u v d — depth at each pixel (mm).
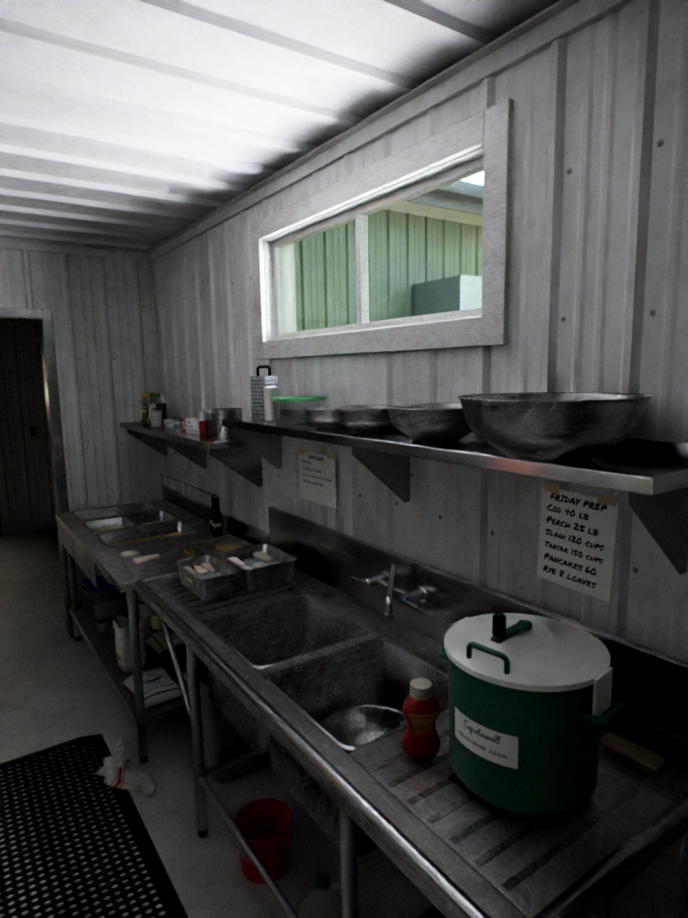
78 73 1747
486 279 1708
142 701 2769
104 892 2103
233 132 2154
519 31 1520
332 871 2185
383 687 2055
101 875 2184
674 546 1279
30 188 2802
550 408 1153
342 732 1900
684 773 1339
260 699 1644
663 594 1393
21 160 2438
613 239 1409
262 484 3061
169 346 4103
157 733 3047
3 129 2131
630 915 1546
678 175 1273
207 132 2134
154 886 2124
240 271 3072
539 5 1462
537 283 1595
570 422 1157
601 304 1447
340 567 2465
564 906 997
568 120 1475
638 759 1343
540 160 1551
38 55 1645
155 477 4408
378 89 1882
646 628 1434
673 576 1369
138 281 4175
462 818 1218
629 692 1438
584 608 1570
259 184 2711
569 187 1490
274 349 2803
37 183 2660
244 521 3344
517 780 1182
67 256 3912
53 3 1418
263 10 1461
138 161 2475
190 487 4021
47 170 2562
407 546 2163
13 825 2426
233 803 2541
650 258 1342
